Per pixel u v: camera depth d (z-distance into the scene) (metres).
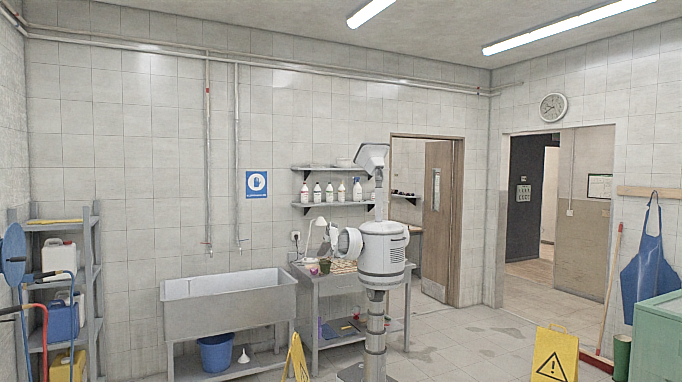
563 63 3.723
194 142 3.084
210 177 3.160
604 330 3.422
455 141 4.528
